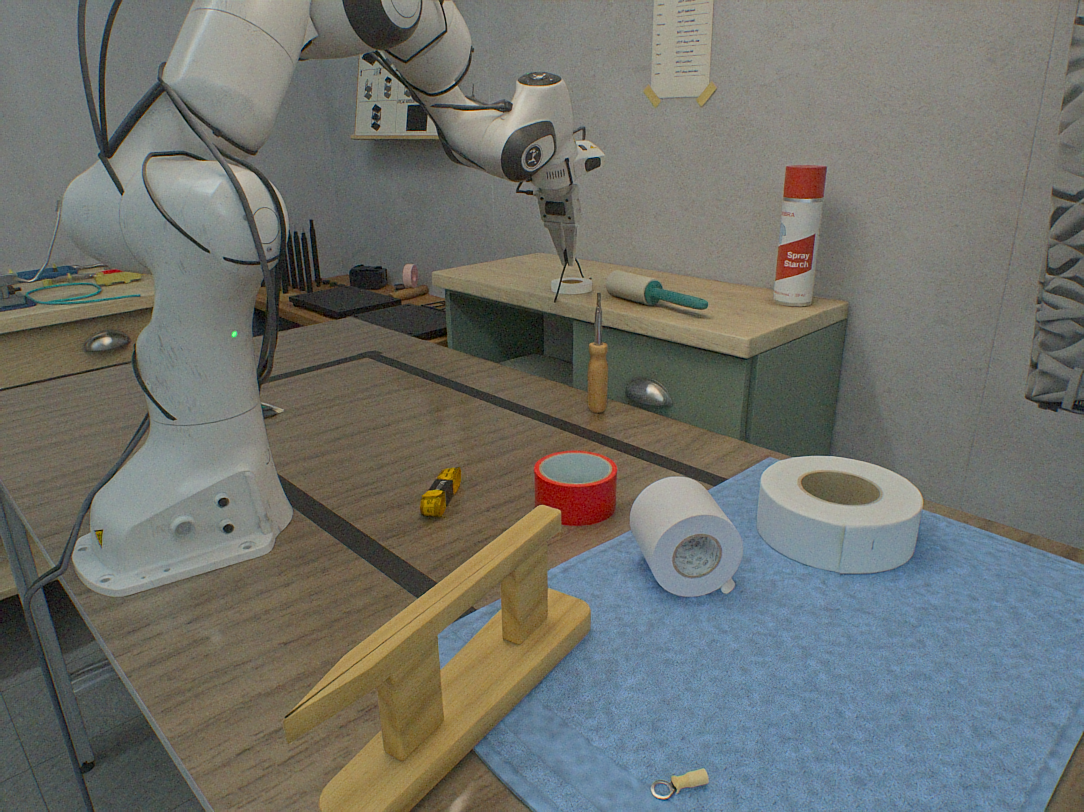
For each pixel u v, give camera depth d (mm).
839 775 500
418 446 1033
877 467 814
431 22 923
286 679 604
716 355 1201
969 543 766
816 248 1289
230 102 708
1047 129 1074
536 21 1718
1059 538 1201
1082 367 906
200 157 723
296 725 409
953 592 689
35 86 1905
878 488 769
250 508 784
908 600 679
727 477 927
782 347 1214
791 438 1321
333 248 2600
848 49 1245
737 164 1447
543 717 556
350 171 2448
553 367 1774
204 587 727
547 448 1019
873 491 779
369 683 442
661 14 1479
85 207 702
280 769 519
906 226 1251
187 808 1426
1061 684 574
